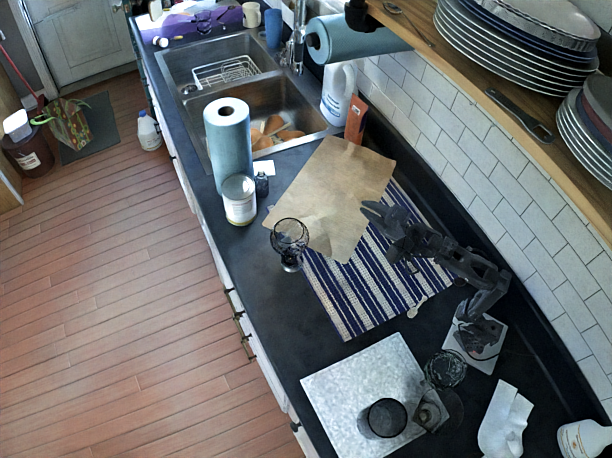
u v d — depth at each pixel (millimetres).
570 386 757
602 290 636
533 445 731
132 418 1503
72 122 2160
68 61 2594
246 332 1425
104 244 1969
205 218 1016
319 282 931
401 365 830
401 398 789
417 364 833
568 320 746
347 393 790
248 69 1697
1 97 2060
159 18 1652
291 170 1124
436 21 497
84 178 2214
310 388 791
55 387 1523
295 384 797
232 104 855
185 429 1506
